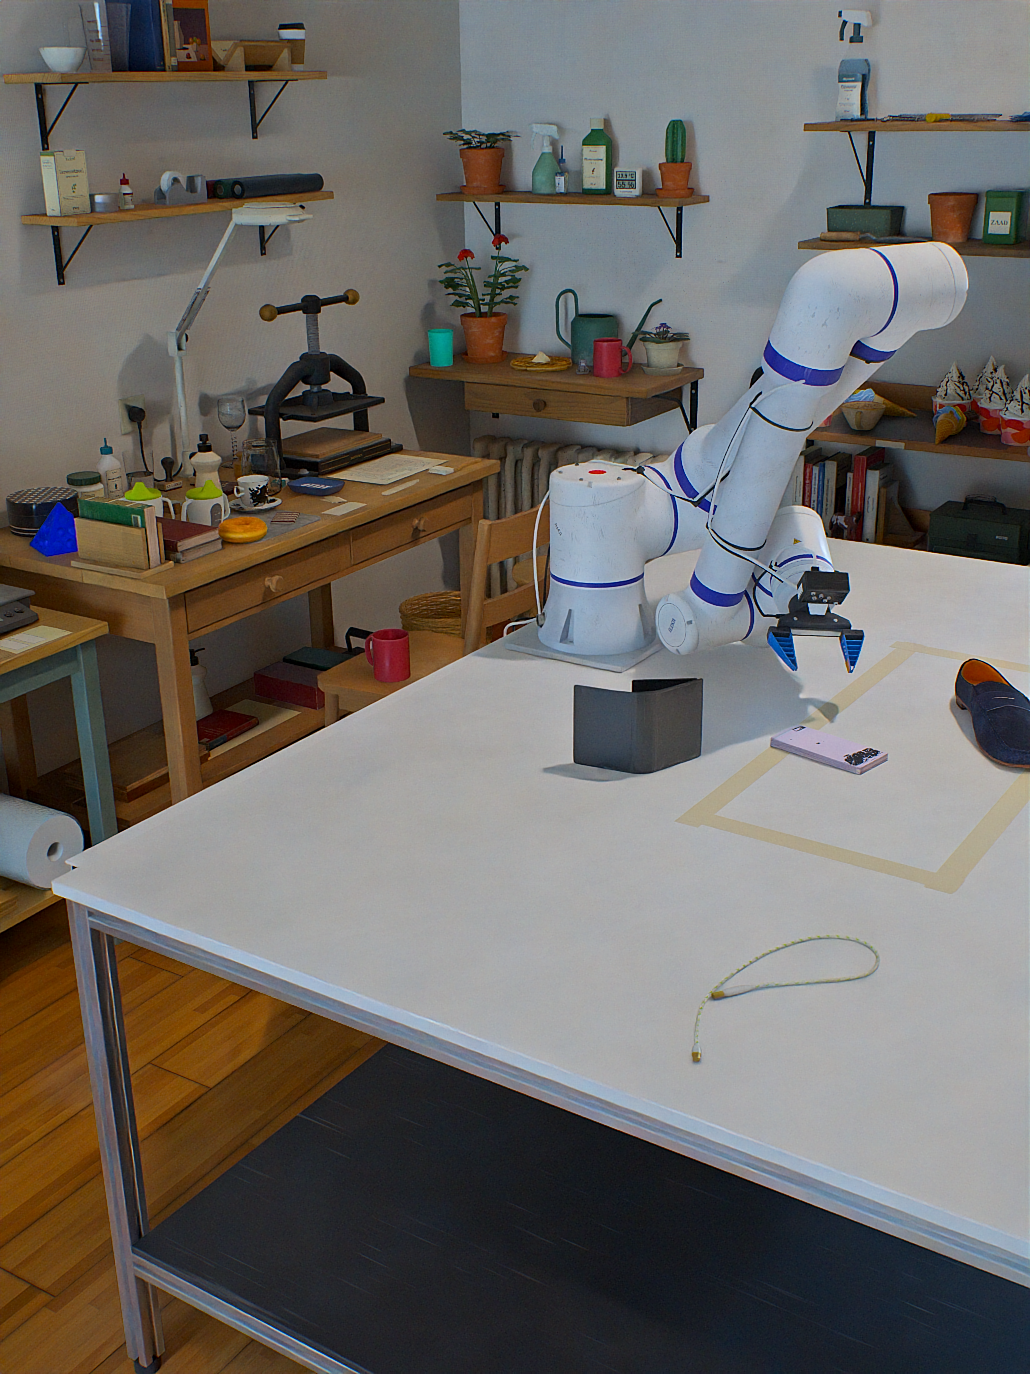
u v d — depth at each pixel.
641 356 4.537
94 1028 1.976
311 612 4.322
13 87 3.253
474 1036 1.573
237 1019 2.993
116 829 3.194
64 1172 2.578
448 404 4.813
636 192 4.243
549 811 2.055
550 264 4.601
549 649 2.610
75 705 3.082
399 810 2.066
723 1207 2.127
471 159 4.424
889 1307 1.949
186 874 1.908
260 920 1.799
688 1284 1.992
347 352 4.348
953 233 3.832
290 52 3.700
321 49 4.034
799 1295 1.971
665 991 1.644
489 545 3.094
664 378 4.296
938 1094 1.469
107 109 3.475
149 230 3.644
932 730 2.287
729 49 4.116
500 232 4.655
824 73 4.004
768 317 4.292
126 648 3.826
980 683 2.266
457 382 4.833
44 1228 2.452
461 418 4.888
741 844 1.957
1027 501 4.072
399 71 4.320
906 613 2.788
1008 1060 1.518
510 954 1.719
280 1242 2.078
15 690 2.914
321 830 2.015
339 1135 2.288
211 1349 2.210
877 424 3.914
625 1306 1.958
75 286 3.488
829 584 2.292
